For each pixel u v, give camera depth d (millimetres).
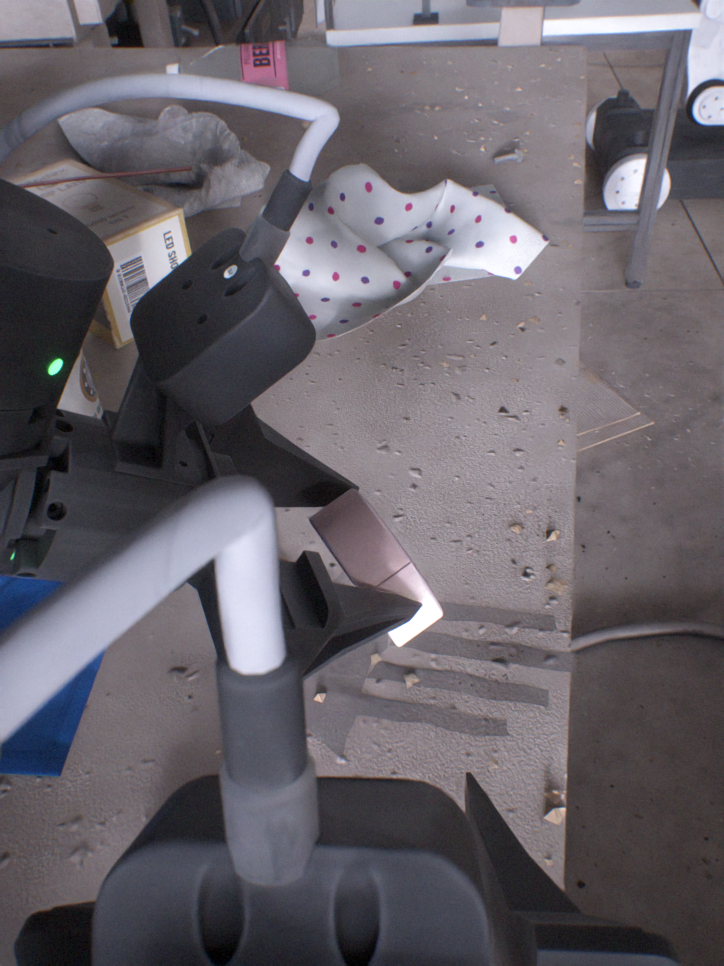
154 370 241
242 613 81
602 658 1466
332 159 949
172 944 97
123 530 264
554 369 625
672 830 1237
